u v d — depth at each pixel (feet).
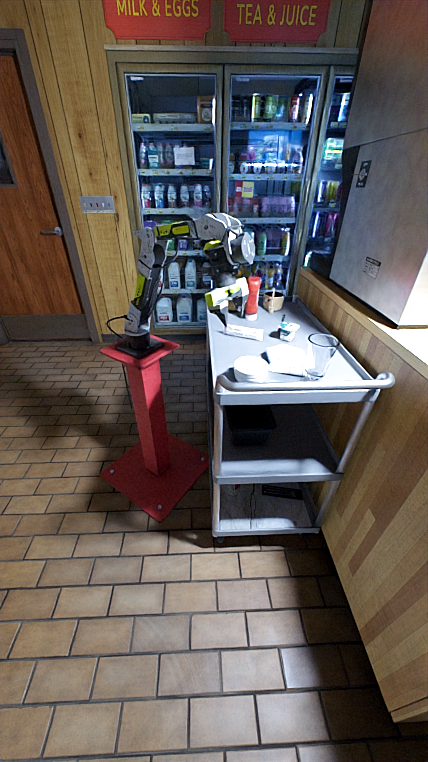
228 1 5.291
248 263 2.270
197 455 5.333
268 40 5.588
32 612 3.401
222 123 6.390
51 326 9.128
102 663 3.037
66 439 5.728
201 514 4.417
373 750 2.568
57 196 6.926
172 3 5.280
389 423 2.452
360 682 2.920
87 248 7.647
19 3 5.246
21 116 6.292
